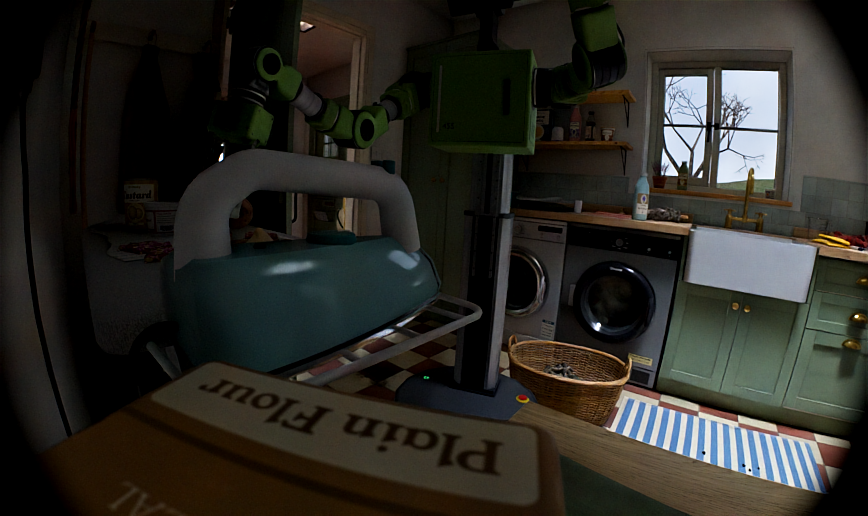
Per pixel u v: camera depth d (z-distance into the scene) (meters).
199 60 1.502
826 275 1.224
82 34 0.664
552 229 2.086
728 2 1.715
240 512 0.050
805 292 1.265
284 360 0.219
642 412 1.595
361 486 0.060
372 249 0.305
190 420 0.071
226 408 0.078
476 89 0.972
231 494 0.053
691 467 0.295
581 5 0.550
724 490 0.258
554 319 2.133
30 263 0.257
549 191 2.646
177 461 0.058
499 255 1.220
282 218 1.139
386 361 2.071
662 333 1.746
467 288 1.277
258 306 0.205
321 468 0.063
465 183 2.435
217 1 1.548
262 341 0.205
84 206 1.225
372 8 2.326
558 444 0.343
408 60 2.634
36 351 0.335
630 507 0.242
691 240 1.585
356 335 0.274
